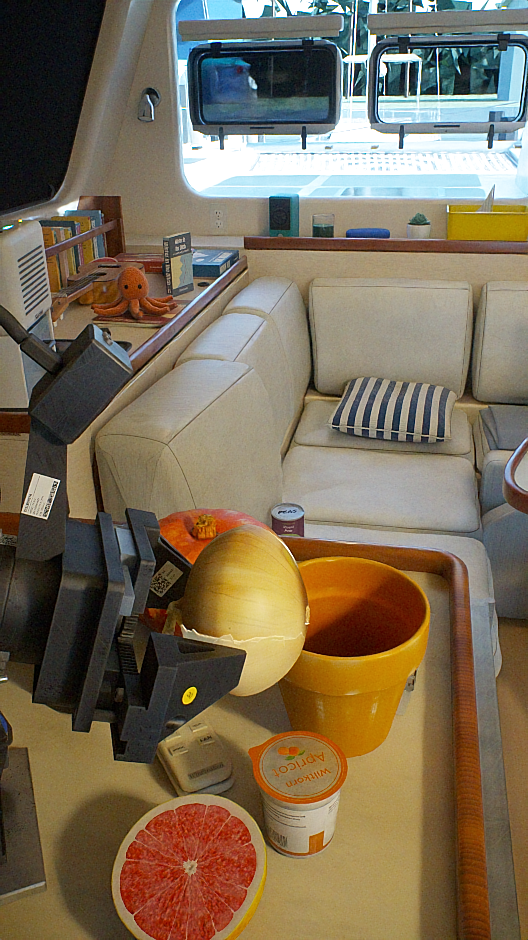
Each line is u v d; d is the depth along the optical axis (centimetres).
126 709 32.4
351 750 65.7
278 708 72.2
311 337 278.8
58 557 35.7
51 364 32.7
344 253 275.3
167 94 284.6
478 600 92.2
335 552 93.1
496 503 231.1
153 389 168.7
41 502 34.5
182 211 301.7
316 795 54.9
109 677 35.5
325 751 58.5
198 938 48.9
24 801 62.0
